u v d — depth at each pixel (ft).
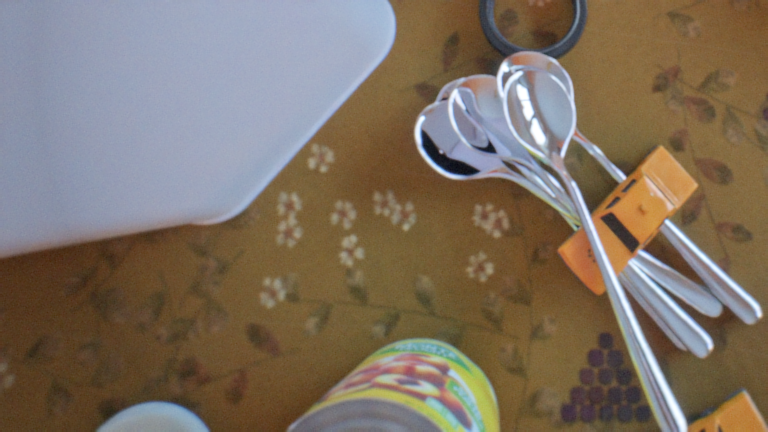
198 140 0.804
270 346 1.083
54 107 0.541
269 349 1.082
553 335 1.098
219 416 1.063
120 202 0.753
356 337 1.089
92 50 0.529
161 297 1.093
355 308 1.097
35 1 0.448
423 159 1.145
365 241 1.117
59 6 0.468
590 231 1.037
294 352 1.083
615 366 1.092
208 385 1.070
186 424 1.042
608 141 1.160
